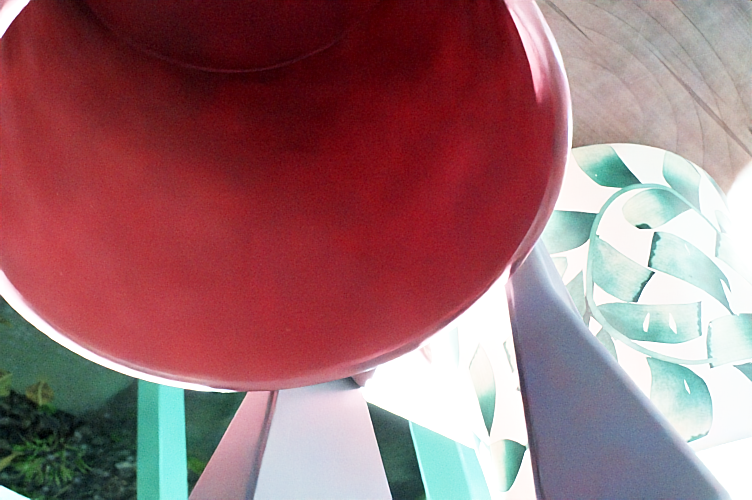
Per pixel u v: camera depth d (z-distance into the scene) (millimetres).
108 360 134
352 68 201
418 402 309
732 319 198
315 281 159
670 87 241
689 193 231
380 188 170
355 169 177
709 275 209
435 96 170
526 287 136
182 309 150
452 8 168
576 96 238
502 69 142
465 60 161
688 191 232
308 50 212
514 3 107
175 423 950
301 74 209
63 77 167
